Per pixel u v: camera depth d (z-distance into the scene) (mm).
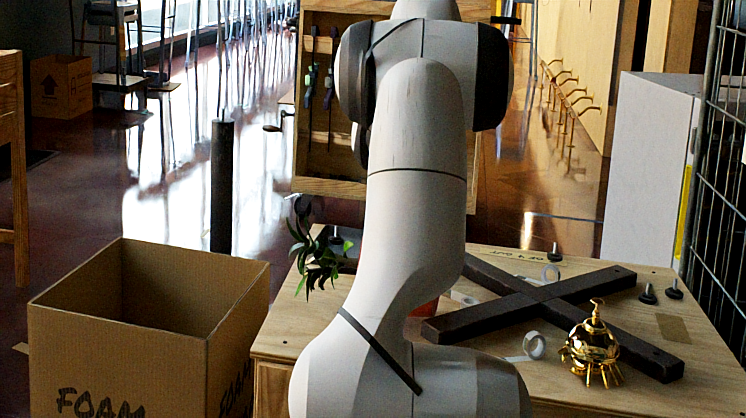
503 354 1315
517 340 1365
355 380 778
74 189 4356
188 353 1324
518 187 4809
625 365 1300
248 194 4421
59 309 1393
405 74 836
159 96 6956
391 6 3786
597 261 1736
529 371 1266
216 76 8092
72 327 1386
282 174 4830
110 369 1377
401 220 801
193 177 4680
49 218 3902
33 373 1429
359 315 799
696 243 1837
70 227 3798
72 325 1385
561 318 1409
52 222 3851
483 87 896
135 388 1368
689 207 1887
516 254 1747
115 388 1381
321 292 1513
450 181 810
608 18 5792
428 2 1000
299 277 1575
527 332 1395
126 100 6722
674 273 1691
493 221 4183
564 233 4057
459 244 812
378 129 844
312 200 4374
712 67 1819
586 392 1214
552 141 6029
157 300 1736
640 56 11498
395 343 790
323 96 4193
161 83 7275
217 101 6869
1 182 4400
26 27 6098
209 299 1697
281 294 1496
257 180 4685
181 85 7514
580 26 7189
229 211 2495
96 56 7293
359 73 911
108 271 1691
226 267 1671
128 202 4191
